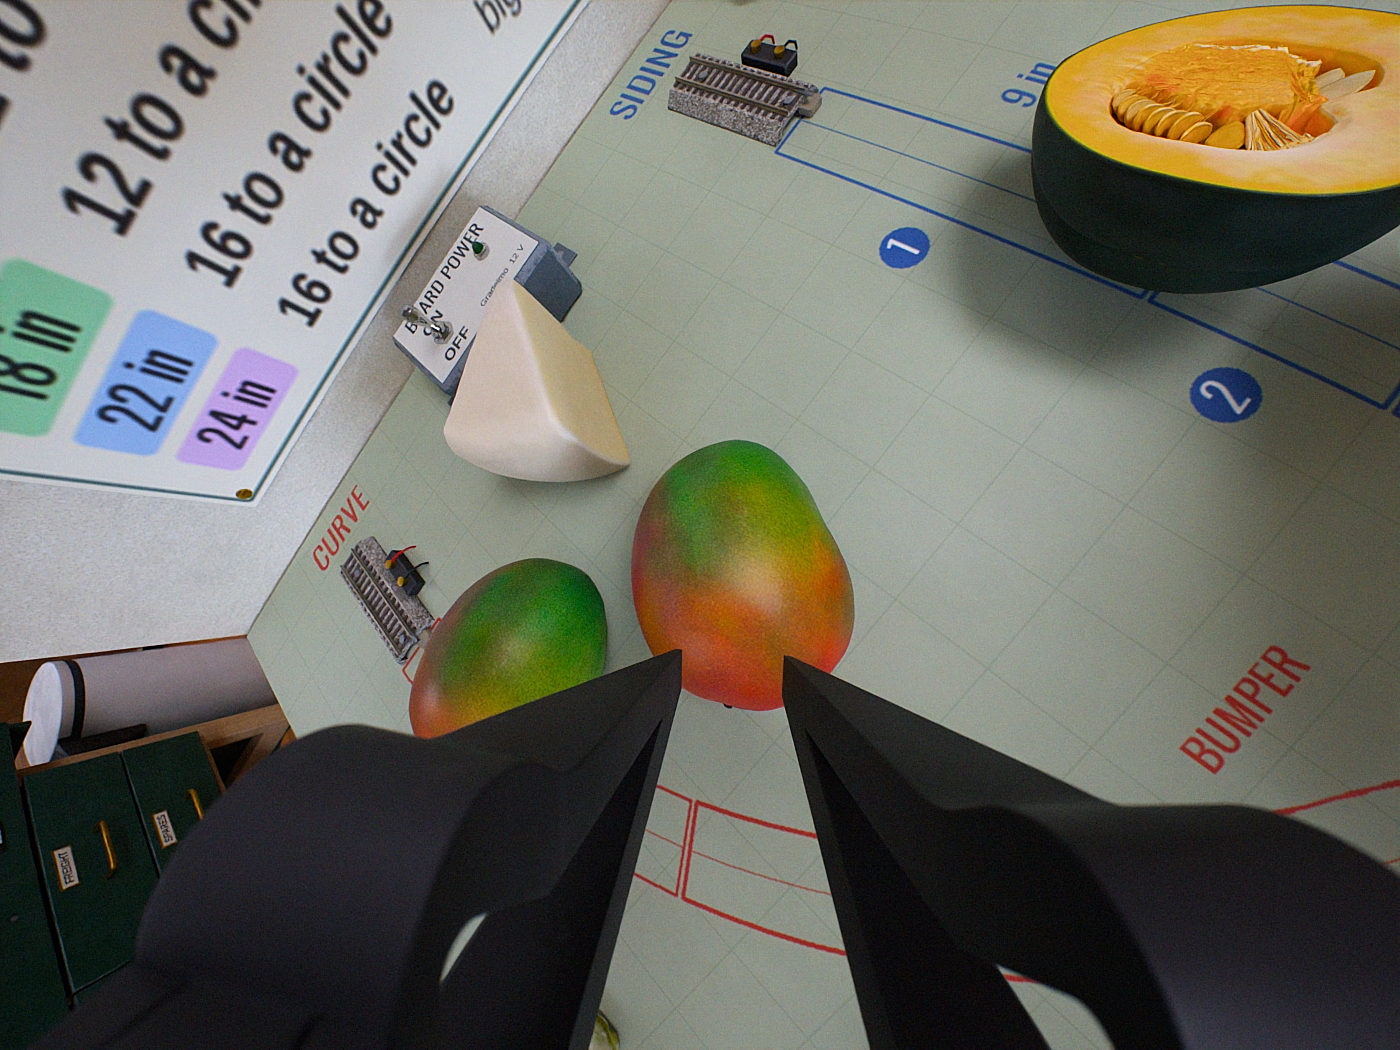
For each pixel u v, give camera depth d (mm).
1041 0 215
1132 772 162
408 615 285
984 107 217
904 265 219
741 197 257
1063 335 191
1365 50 121
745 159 260
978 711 182
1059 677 174
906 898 51
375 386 320
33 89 141
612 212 289
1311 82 124
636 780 66
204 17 162
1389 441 150
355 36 200
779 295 240
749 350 241
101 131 160
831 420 220
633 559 176
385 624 291
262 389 263
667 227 272
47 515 217
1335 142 111
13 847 669
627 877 59
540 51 264
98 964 639
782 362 233
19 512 207
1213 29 145
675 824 217
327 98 206
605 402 258
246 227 213
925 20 235
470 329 250
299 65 192
